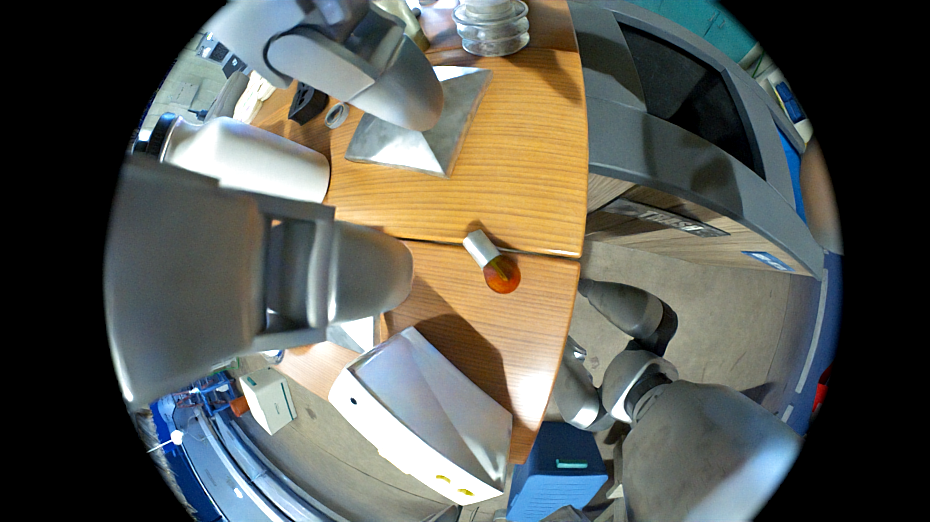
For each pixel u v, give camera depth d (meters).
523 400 0.157
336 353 0.192
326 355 0.196
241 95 0.237
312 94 0.147
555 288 0.146
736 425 0.067
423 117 0.055
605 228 0.602
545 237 0.144
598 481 0.637
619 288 0.417
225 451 1.610
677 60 0.191
